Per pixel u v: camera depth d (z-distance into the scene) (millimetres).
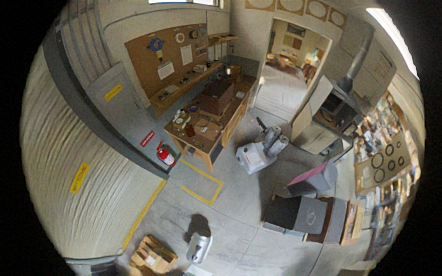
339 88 953
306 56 4529
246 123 2425
